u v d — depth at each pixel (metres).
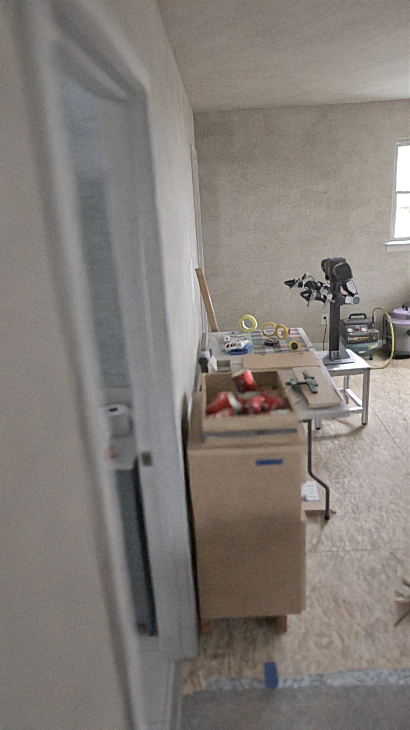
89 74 1.069
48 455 0.536
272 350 3.446
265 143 5.054
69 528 0.593
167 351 1.679
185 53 2.688
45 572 0.511
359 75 3.585
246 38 2.476
